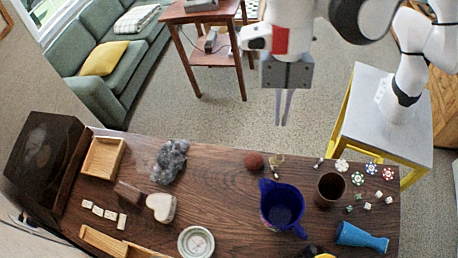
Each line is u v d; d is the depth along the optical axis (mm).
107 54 1577
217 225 579
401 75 569
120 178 696
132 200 607
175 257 546
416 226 1063
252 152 637
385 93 676
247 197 607
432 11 1233
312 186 591
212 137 1673
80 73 1600
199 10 1177
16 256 225
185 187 649
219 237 561
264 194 495
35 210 673
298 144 1537
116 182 690
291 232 538
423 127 653
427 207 1100
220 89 1899
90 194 680
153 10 1917
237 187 626
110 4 1959
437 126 1128
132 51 1725
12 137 741
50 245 438
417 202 1142
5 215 393
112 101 1535
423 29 411
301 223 546
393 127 681
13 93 723
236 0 1197
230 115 1748
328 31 2115
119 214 630
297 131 1588
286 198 564
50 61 1448
